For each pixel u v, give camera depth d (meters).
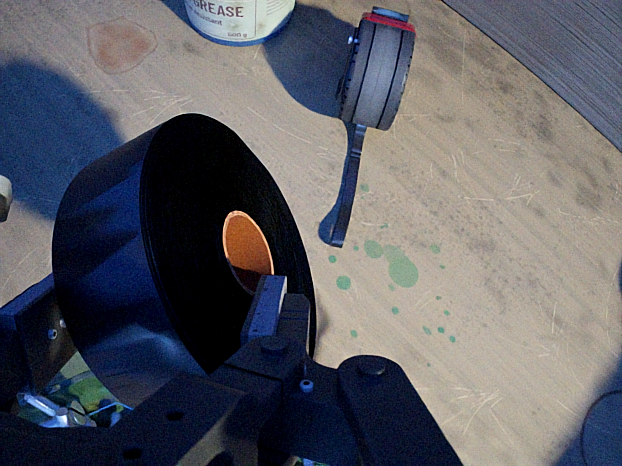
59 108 0.340
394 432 0.070
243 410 0.070
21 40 0.360
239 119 0.351
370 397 0.078
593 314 0.325
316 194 0.336
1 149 0.323
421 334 0.308
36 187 0.316
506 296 0.323
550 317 0.321
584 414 0.299
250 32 0.359
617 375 0.311
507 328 0.315
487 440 0.287
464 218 0.341
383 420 0.072
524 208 0.350
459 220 0.340
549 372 0.307
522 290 0.326
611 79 0.343
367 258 0.323
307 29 0.389
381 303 0.313
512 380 0.303
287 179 0.337
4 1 0.374
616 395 0.305
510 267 0.331
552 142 0.375
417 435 0.069
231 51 0.373
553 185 0.360
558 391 0.303
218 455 0.070
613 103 0.356
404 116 0.367
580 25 0.333
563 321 0.321
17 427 0.067
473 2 0.394
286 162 0.342
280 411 0.088
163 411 0.064
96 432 0.068
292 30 0.387
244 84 0.362
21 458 0.059
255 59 0.372
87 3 0.379
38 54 0.356
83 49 0.361
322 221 0.329
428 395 0.295
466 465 0.281
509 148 0.368
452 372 0.301
